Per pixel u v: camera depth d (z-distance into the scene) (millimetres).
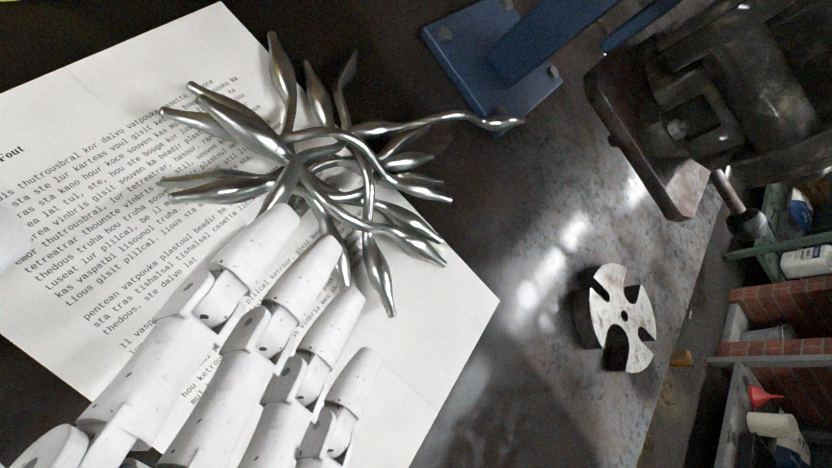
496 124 357
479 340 309
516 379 319
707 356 2224
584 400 353
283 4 296
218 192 207
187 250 220
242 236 115
